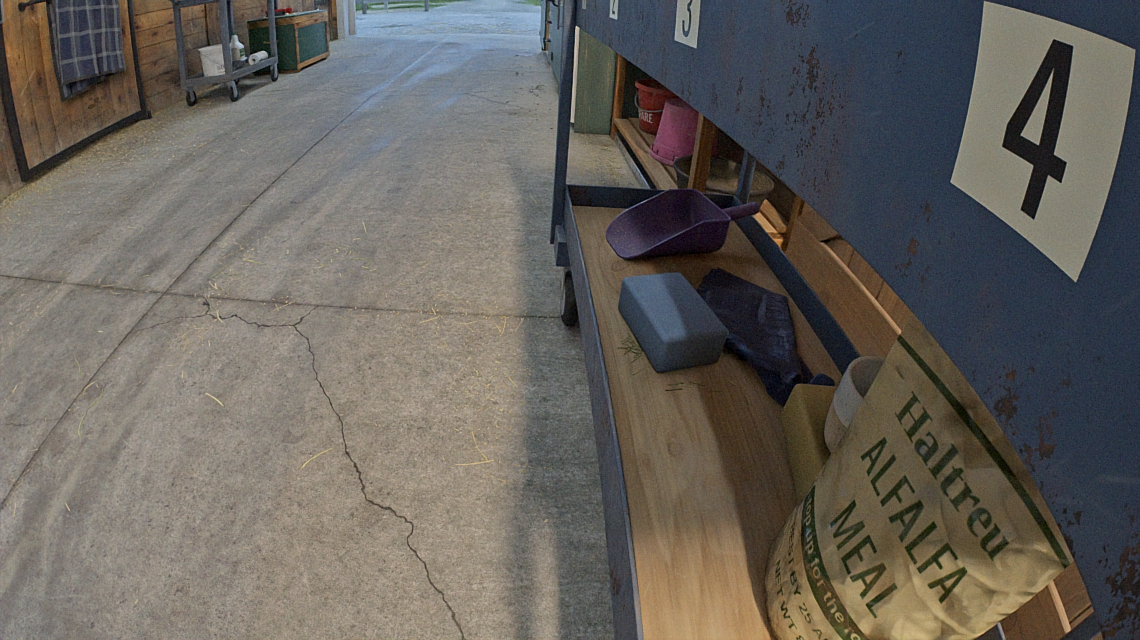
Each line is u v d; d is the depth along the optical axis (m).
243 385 0.946
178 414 0.858
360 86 3.561
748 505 0.463
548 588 0.607
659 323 0.657
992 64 0.070
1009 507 0.159
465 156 2.134
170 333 1.075
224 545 0.631
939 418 0.239
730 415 0.584
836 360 0.648
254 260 1.379
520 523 0.706
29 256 1.389
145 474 0.722
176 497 0.693
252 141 2.420
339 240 1.483
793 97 0.179
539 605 0.583
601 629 0.544
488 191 1.804
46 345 0.987
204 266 1.347
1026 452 0.057
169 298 1.201
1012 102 0.066
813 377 0.612
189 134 2.643
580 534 0.684
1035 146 0.060
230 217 1.630
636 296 0.717
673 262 0.919
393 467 0.798
